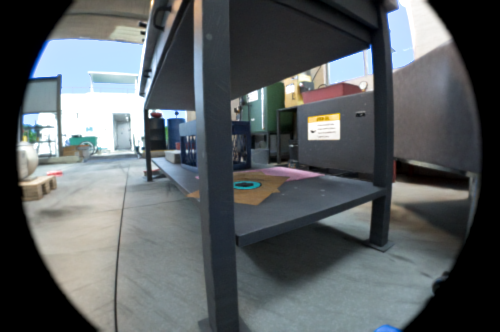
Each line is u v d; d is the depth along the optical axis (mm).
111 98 8927
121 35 3294
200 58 324
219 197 344
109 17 3167
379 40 631
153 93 1282
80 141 5854
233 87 1214
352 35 604
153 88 1158
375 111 671
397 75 886
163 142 5473
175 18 503
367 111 1719
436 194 1222
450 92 552
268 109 3057
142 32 863
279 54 740
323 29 554
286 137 3598
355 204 557
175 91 1262
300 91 2738
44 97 3908
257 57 766
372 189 644
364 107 1740
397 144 910
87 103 8410
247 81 1094
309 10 496
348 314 410
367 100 1710
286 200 567
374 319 381
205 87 322
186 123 1143
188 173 1068
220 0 325
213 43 324
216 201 342
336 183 752
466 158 501
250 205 532
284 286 524
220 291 353
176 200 1342
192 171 1105
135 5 3221
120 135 12613
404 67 828
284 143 3654
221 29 330
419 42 1743
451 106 554
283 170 1061
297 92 2732
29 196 1210
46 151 5576
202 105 327
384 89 637
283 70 924
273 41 634
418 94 730
